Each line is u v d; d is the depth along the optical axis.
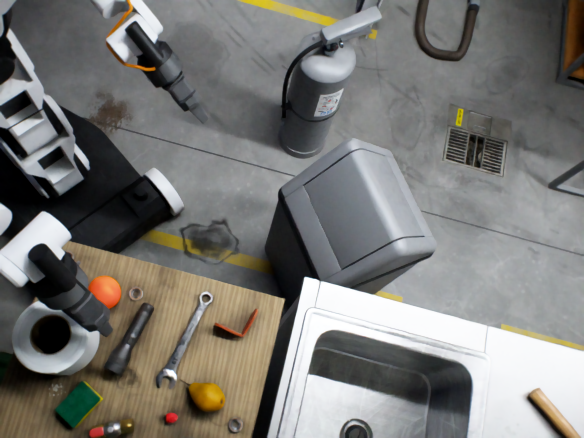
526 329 2.273
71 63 2.406
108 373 1.239
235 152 2.366
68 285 0.937
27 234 0.911
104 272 1.303
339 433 1.454
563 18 2.738
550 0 2.793
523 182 2.472
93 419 1.208
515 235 2.392
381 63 2.576
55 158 1.839
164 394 1.238
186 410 1.233
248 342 1.291
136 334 1.241
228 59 2.495
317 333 1.292
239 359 1.278
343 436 1.452
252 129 2.406
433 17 2.685
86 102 2.360
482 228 2.385
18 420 1.191
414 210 1.612
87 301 1.021
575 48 2.641
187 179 2.307
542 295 2.324
